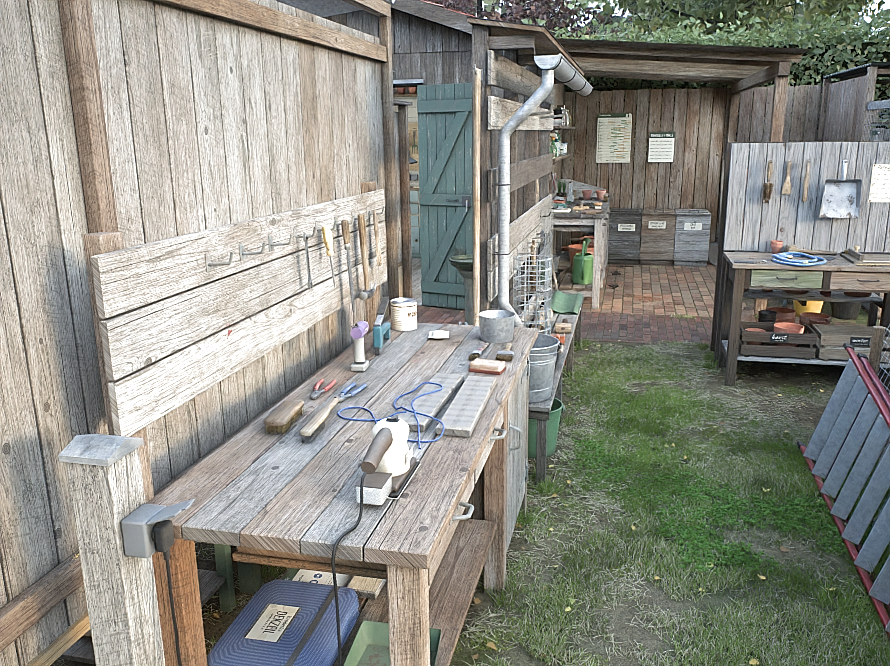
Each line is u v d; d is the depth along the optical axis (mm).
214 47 2276
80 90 1693
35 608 1634
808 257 4902
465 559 2418
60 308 1706
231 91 2383
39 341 1650
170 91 2071
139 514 1403
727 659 2375
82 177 1747
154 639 1507
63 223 1703
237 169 2442
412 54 6809
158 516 1385
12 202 1560
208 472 1850
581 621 2581
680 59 6790
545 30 3094
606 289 8005
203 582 2599
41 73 1620
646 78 9321
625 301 7435
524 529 3164
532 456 3878
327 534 1554
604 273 8537
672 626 2550
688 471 3704
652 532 3130
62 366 1721
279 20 2613
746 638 2444
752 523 3196
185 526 1596
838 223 5004
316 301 2533
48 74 1639
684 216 9148
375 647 2006
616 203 9792
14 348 1583
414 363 2704
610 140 9610
